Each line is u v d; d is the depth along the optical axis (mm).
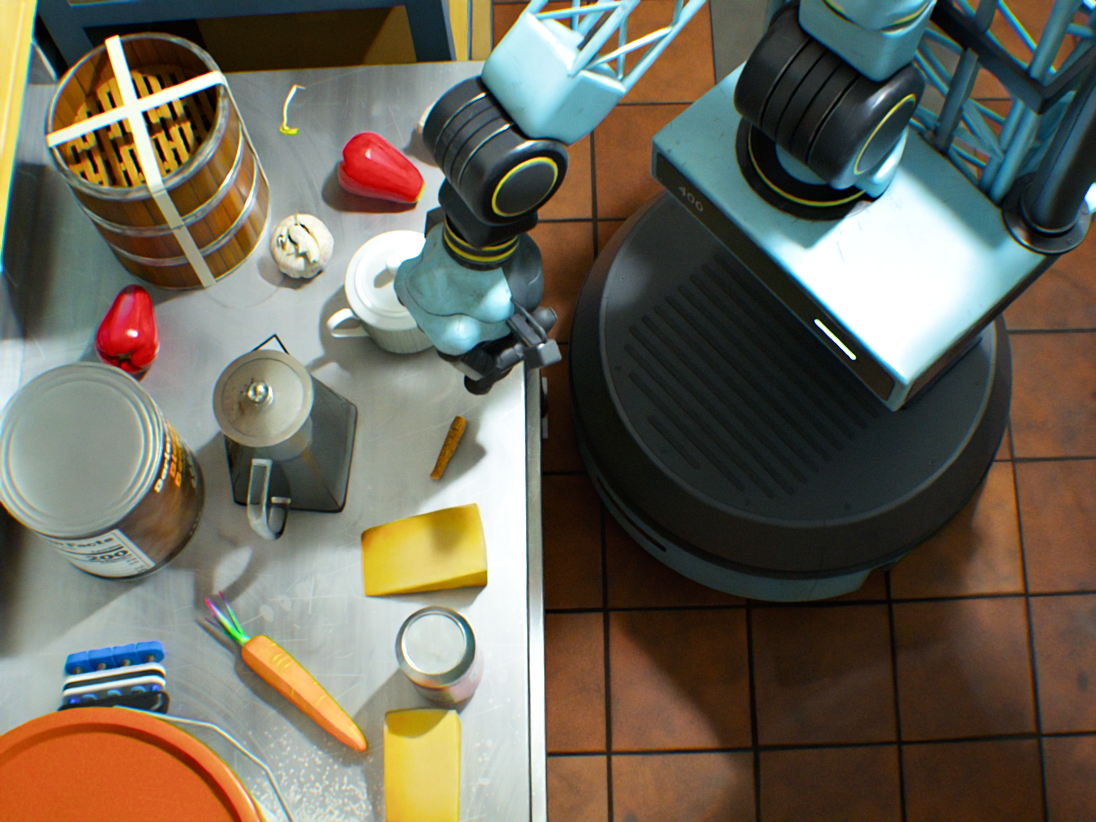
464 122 1104
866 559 2064
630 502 2118
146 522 1318
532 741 2029
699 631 2272
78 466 1294
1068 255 2441
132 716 1111
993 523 2305
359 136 1490
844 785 2190
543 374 2410
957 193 1528
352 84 1574
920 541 2086
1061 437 2344
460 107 1108
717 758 2210
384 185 1491
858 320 1488
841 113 1382
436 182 1534
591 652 2267
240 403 1304
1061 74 1345
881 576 2287
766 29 1666
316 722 1367
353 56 1859
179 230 1393
